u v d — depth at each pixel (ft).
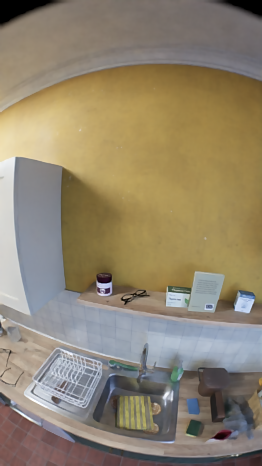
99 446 2.526
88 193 2.482
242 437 1.599
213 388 2.367
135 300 2.503
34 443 2.619
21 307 2.228
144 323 3.072
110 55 1.281
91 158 2.270
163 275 2.707
